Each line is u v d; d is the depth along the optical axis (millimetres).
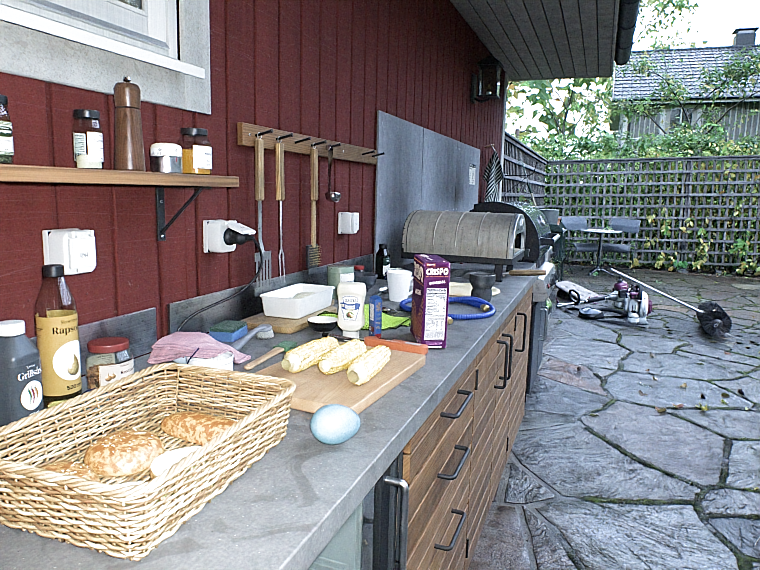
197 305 1425
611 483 2553
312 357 1117
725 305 6962
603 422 3246
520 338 2576
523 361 2776
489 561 1987
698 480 2594
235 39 1498
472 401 1597
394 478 1015
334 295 1965
